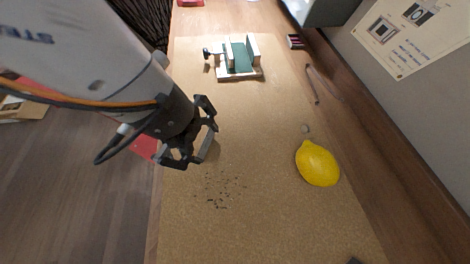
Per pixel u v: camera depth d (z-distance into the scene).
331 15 0.326
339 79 0.371
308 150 0.228
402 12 0.245
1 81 0.065
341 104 0.355
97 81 0.077
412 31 0.236
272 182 0.255
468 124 0.195
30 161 0.964
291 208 0.236
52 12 0.055
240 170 0.262
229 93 0.350
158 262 0.197
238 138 0.293
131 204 0.871
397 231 0.231
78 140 1.050
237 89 0.358
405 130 0.263
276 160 0.275
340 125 0.324
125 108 0.092
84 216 0.832
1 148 0.997
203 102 0.205
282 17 0.553
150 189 0.915
